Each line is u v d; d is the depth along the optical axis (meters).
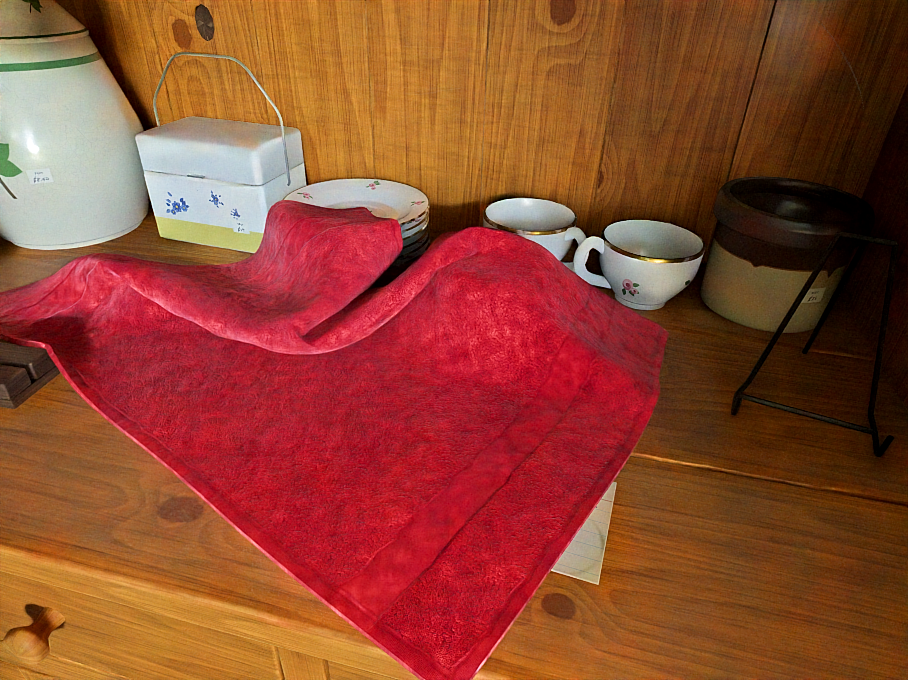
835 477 0.385
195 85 0.681
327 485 0.362
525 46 0.578
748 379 0.448
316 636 0.291
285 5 0.611
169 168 0.609
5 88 0.542
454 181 0.667
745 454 0.401
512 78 0.596
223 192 0.604
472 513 0.346
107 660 0.430
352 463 0.377
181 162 0.600
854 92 0.534
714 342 0.515
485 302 0.456
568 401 0.434
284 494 0.355
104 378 0.439
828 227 0.468
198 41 0.653
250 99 0.674
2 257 0.613
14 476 0.367
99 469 0.374
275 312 0.496
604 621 0.298
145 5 0.646
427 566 0.316
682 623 0.298
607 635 0.292
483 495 0.357
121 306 0.503
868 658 0.286
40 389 0.438
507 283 0.455
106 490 0.360
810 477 0.385
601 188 0.632
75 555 0.322
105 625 0.400
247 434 0.397
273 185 0.609
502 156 0.639
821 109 0.546
